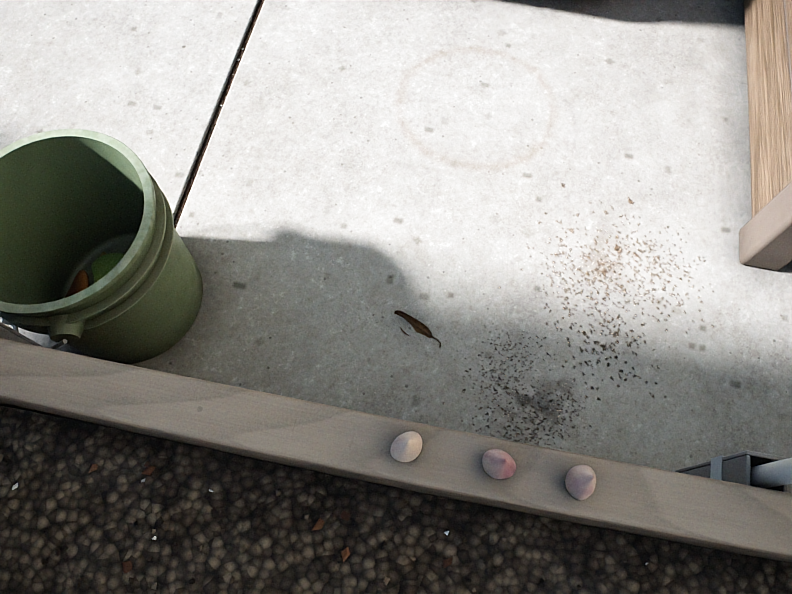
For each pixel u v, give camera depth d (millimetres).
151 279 559
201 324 694
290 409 356
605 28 855
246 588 353
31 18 864
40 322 521
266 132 789
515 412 658
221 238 733
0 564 355
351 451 348
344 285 711
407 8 867
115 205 669
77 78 823
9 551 358
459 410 659
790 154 652
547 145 782
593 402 662
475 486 341
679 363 677
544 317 697
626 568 357
